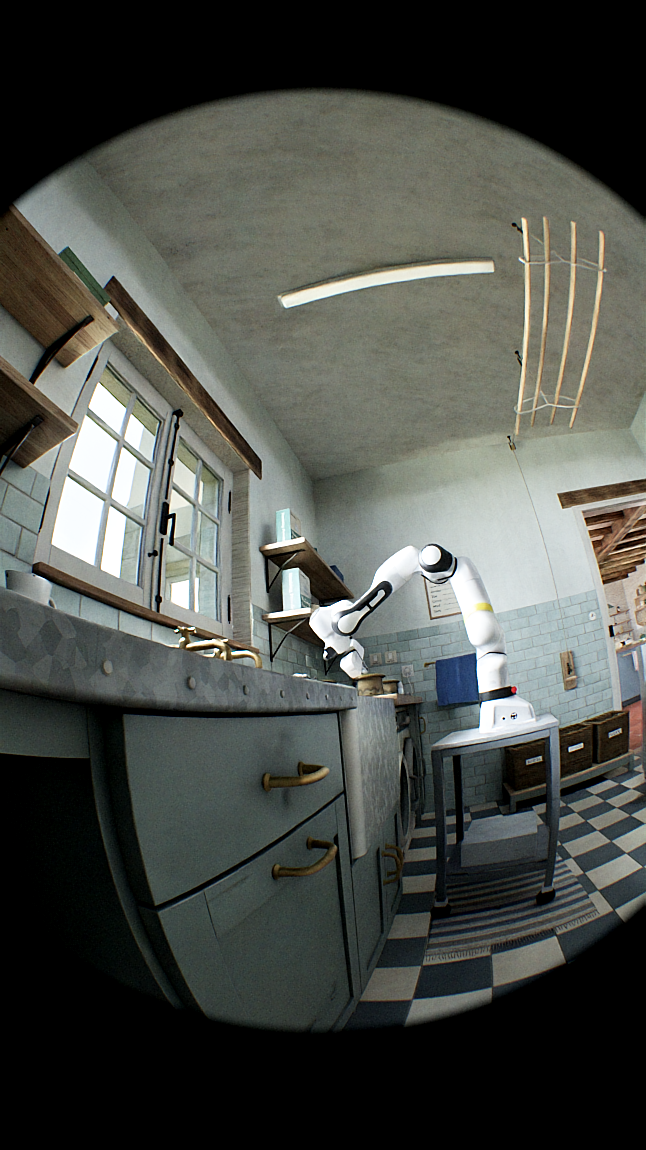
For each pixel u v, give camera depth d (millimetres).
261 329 1957
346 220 1303
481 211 1154
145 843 176
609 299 1472
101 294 747
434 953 597
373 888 672
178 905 170
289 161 935
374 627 2937
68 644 146
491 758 2343
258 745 360
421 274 1551
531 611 2603
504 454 3062
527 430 2917
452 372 2347
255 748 352
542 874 904
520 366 2237
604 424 2735
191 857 210
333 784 549
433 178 1004
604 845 883
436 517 3071
